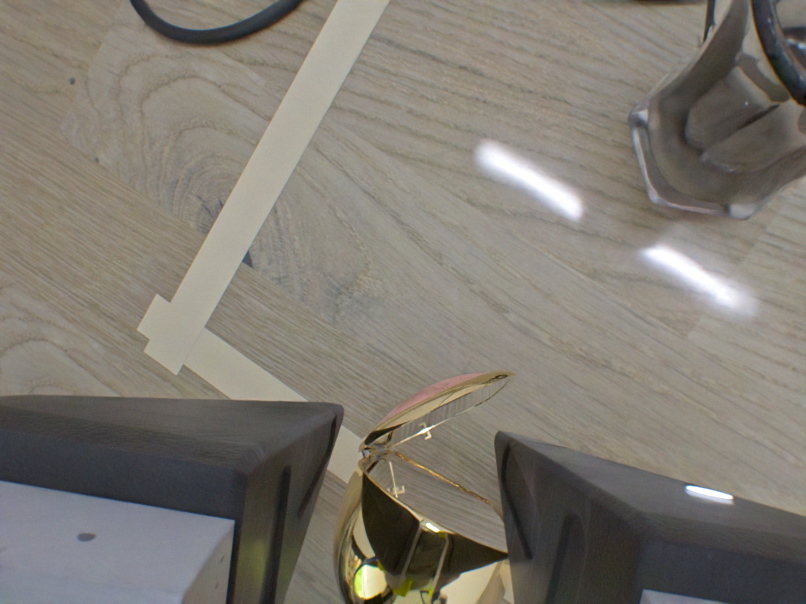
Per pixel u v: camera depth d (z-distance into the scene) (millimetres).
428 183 215
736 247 193
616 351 203
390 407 221
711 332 196
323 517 229
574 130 203
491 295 211
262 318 231
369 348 222
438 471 218
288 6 219
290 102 225
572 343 206
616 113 200
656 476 63
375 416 223
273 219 229
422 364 218
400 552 68
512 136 208
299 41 224
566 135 204
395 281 219
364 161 220
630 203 200
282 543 54
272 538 52
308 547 231
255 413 61
